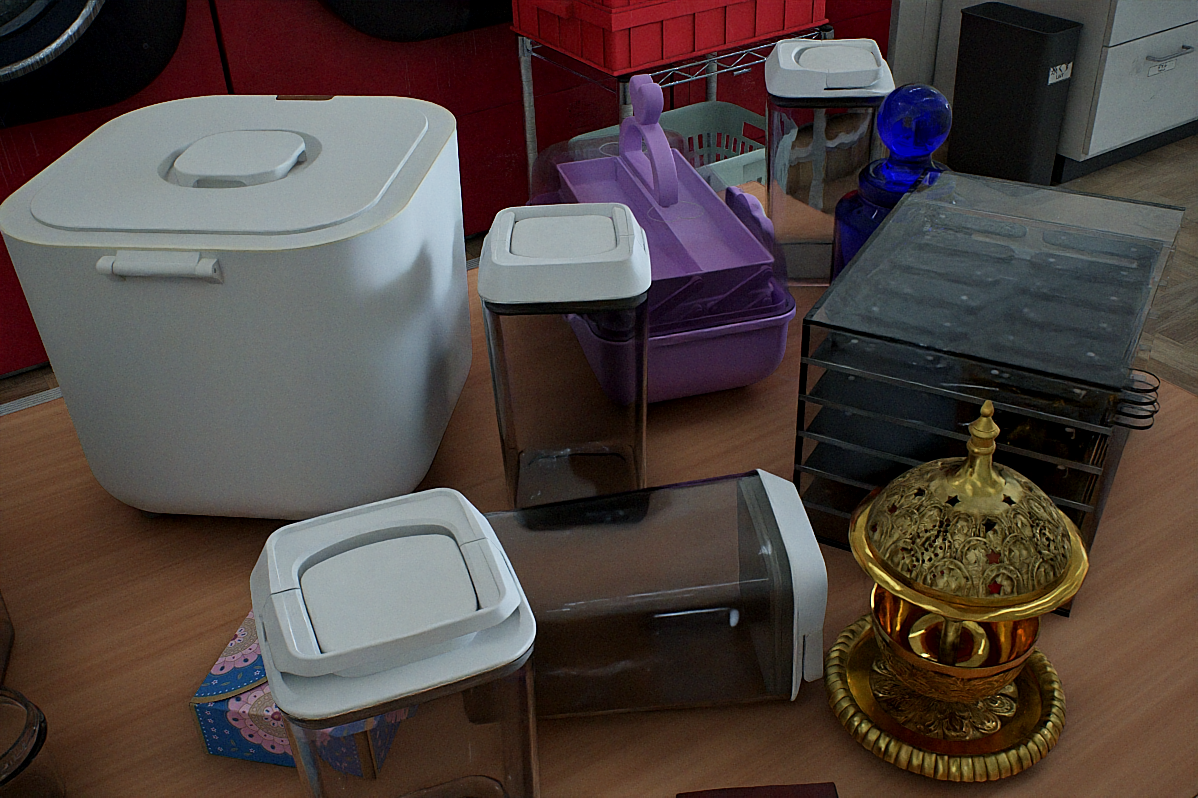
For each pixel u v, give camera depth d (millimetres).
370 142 784
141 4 2076
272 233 677
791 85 980
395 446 762
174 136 807
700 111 2626
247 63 2293
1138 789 617
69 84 2069
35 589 778
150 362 716
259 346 699
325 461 745
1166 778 622
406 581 479
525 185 2764
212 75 2267
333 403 723
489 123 2640
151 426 745
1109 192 3097
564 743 655
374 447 751
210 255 668
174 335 702
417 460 785
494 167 2697
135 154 781
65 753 663
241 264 669
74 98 2083
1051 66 2902
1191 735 644
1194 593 735
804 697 676
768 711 669
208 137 793
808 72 977
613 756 647
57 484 873
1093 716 658
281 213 694
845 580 756
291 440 737
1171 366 2395
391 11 2322
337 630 459
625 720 667
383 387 735
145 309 694
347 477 755
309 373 708
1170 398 912
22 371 2336
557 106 2717
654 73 2164
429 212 757
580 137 2485
